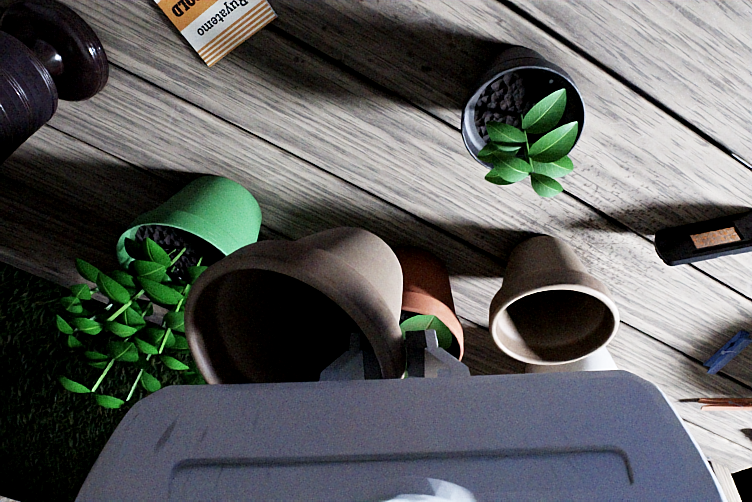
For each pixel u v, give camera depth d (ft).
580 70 1.180
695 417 2.153
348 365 0.667
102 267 1.678
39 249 1.608
